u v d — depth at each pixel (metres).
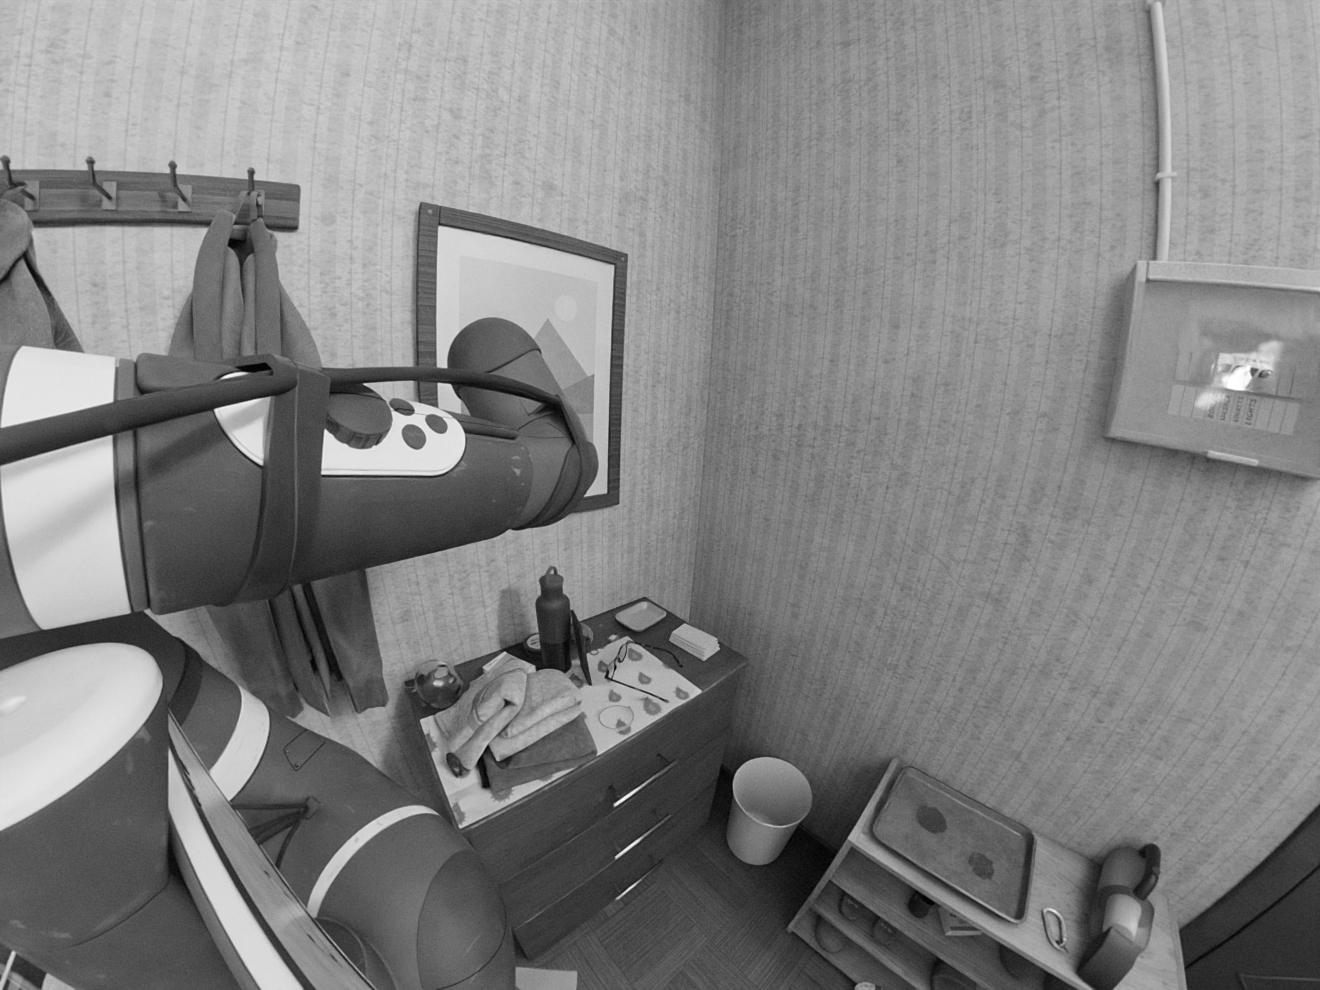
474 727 0.561
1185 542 0.377
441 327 0.606
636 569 1.114
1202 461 0.348
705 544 1.240
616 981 0.672
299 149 0.377
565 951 0.733
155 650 0.153
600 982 0.667
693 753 0.860
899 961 0.561
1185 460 0.367
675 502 1.154
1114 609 0.468
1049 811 0.541
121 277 0.279
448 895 0.189
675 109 0.777
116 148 0.220
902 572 0.780
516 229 0.628
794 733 1.066
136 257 0.285
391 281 0.537
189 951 0.053
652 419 1.011
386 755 0.714
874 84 0.577
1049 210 0.440
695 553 1.281
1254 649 0.294
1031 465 0.558
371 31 0.362
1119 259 0.383
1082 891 0.414
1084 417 0.478
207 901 0.053
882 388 0.752
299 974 0.052
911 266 0.648
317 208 0.426
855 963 0.660
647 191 0.805
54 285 0.222
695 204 0.910
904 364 0.707
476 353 0.298
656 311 0.926
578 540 0.949
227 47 0.255
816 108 0.686
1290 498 0.254
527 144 0.599
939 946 0.489
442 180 0.531
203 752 0.162
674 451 1.097
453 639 0.780
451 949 0.165
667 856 0.970
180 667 0.166
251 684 0.421
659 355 0.971
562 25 0.539
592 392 0.855
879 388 0.757
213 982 0.056
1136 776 0.422
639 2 0.609
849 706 0.916
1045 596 0.560
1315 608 0.227
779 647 1.072
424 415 0.166
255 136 0.331
